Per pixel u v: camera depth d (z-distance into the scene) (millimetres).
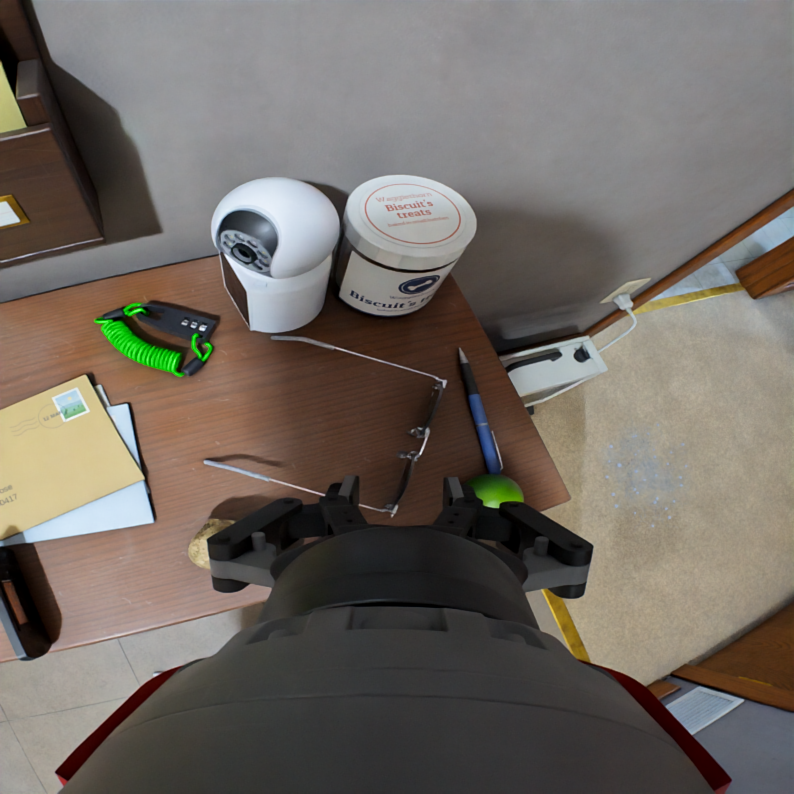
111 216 364
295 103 310
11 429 351
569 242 709
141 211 372
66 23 193
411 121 364
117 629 324
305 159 376
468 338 464
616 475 1345
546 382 1026
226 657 72
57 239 294
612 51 325
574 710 55
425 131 381
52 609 319
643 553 1277
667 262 951
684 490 1369
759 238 1871
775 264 1563
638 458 1376
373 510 394
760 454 1471
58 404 366
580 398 1408
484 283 783
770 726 775
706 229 812
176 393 397
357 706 52
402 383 437
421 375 443
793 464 1487
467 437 430
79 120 261
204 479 378
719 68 366
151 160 320
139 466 366
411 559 121
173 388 398
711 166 568
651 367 1497
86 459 356
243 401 405
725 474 1417
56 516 337
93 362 392
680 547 1304
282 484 388
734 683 981
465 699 54
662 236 789
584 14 280
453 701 54
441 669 61
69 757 64
